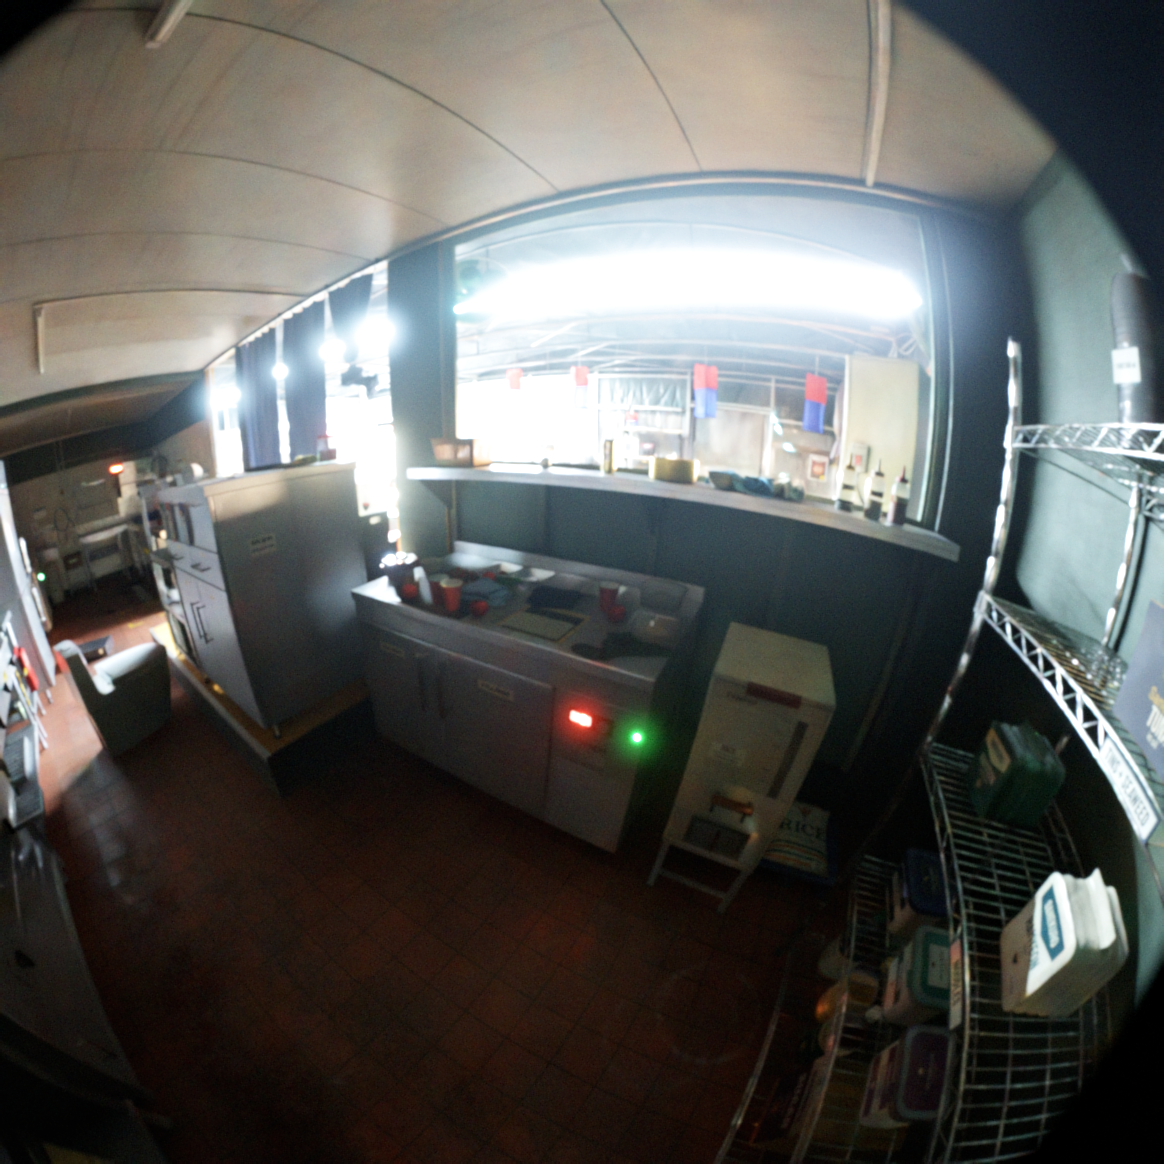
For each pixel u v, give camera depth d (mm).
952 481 840
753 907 1212
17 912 562
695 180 905
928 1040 252
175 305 1748
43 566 4559
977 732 797
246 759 1969
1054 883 155
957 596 936
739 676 952
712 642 1687
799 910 1148
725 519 1485
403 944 1207
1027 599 611
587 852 1551
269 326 2681
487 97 619
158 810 1630
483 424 7641
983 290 468
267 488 1461
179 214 895
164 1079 601
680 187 988
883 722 1239
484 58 450
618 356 4871
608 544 1830
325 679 1916
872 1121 205
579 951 1172
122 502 5469
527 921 1291
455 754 1723
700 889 1241
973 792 454
